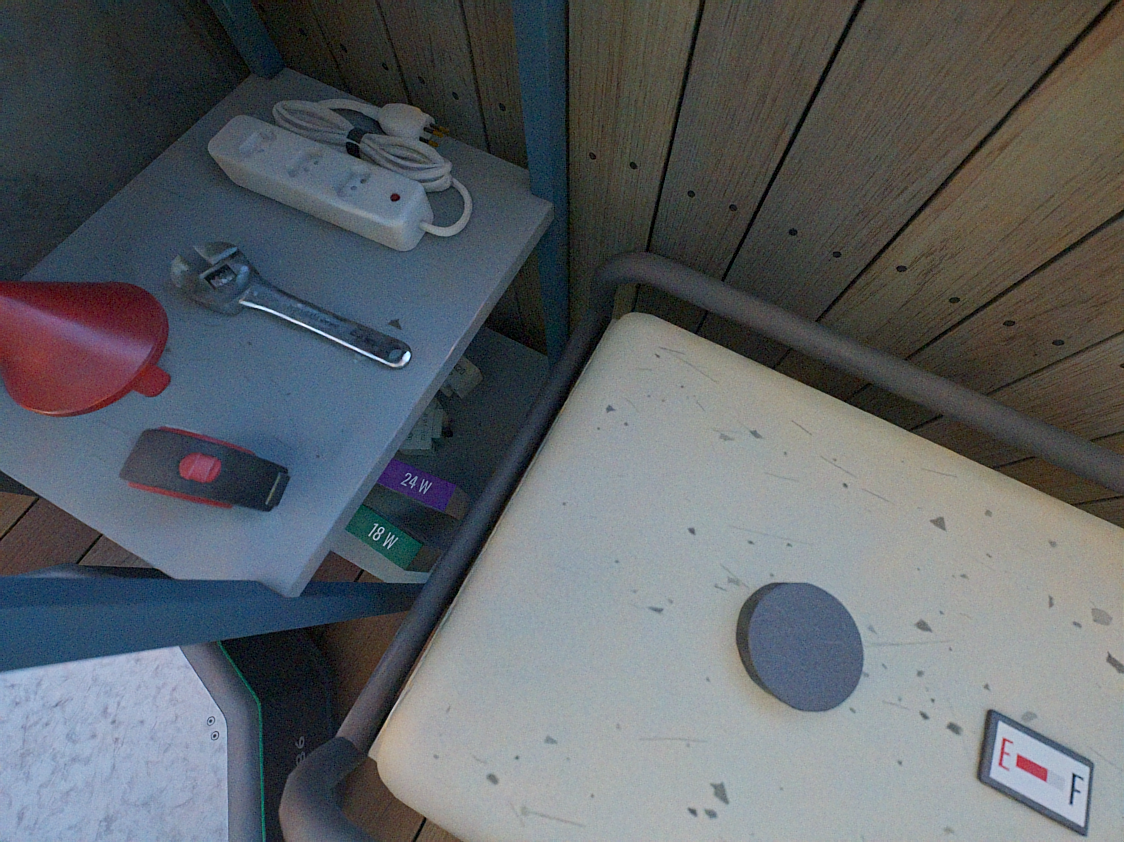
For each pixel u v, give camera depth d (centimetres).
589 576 30.3
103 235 39.8
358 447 34.3
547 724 27.5
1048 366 42.3
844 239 40.6
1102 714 28.6
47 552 79.4
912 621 30.0
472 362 78.6
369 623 77.3
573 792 26.4
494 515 38.4
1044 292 36.5
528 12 28.8
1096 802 27.0
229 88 49.5
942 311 42.3
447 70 45.1
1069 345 39.3
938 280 39.9
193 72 46.0
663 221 48.6
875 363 33.7
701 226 46.8
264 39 44.5
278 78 46.8
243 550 31.6
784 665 26.9
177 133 47.0
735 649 29.1
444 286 39.2
